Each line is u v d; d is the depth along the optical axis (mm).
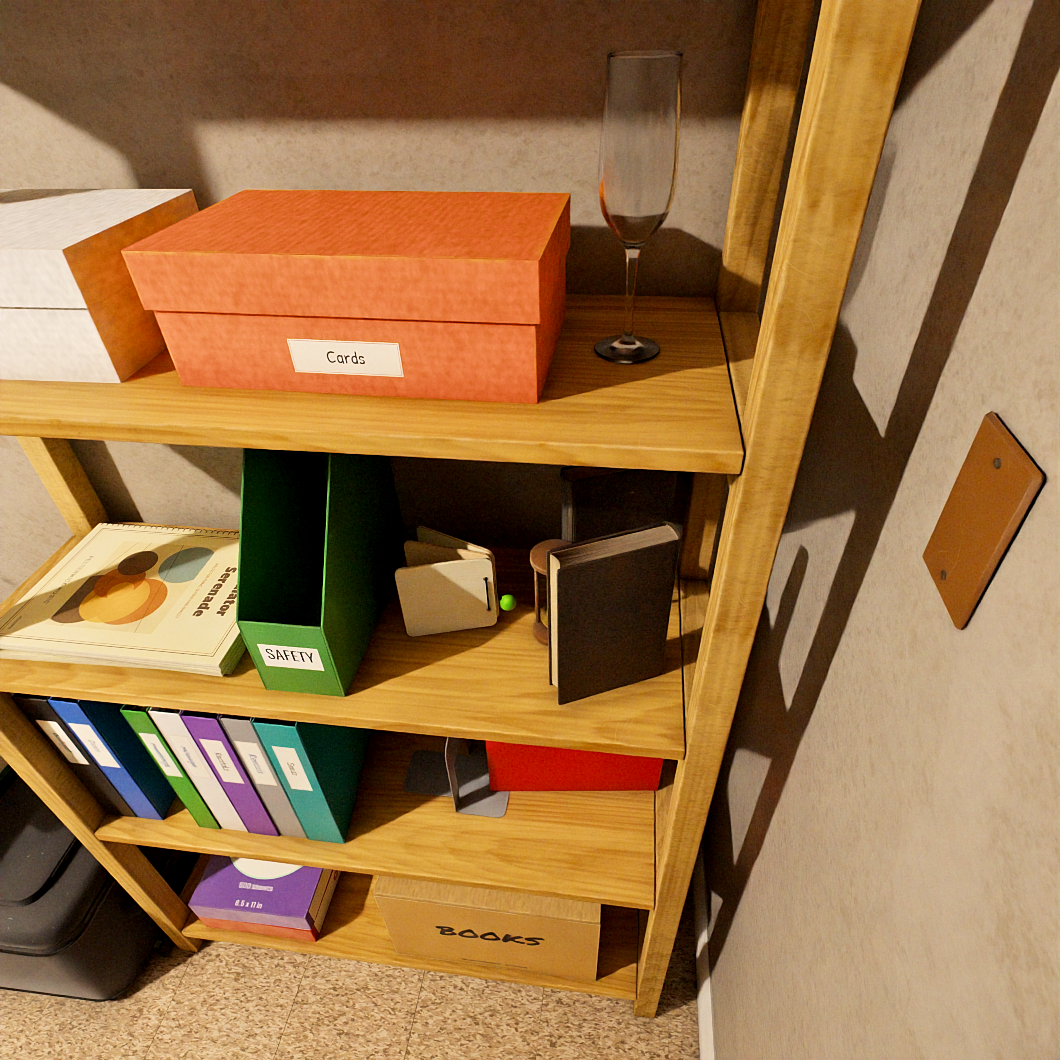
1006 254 389
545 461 490
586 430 492
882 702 523
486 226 520
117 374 566
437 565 757
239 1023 1224
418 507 942
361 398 539
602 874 957
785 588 842
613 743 700
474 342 501
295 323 512
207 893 1207
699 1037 1186
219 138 674
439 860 977
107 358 556
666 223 670
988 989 361
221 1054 1189
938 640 440
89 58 645
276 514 757
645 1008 1185
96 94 664
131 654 774
